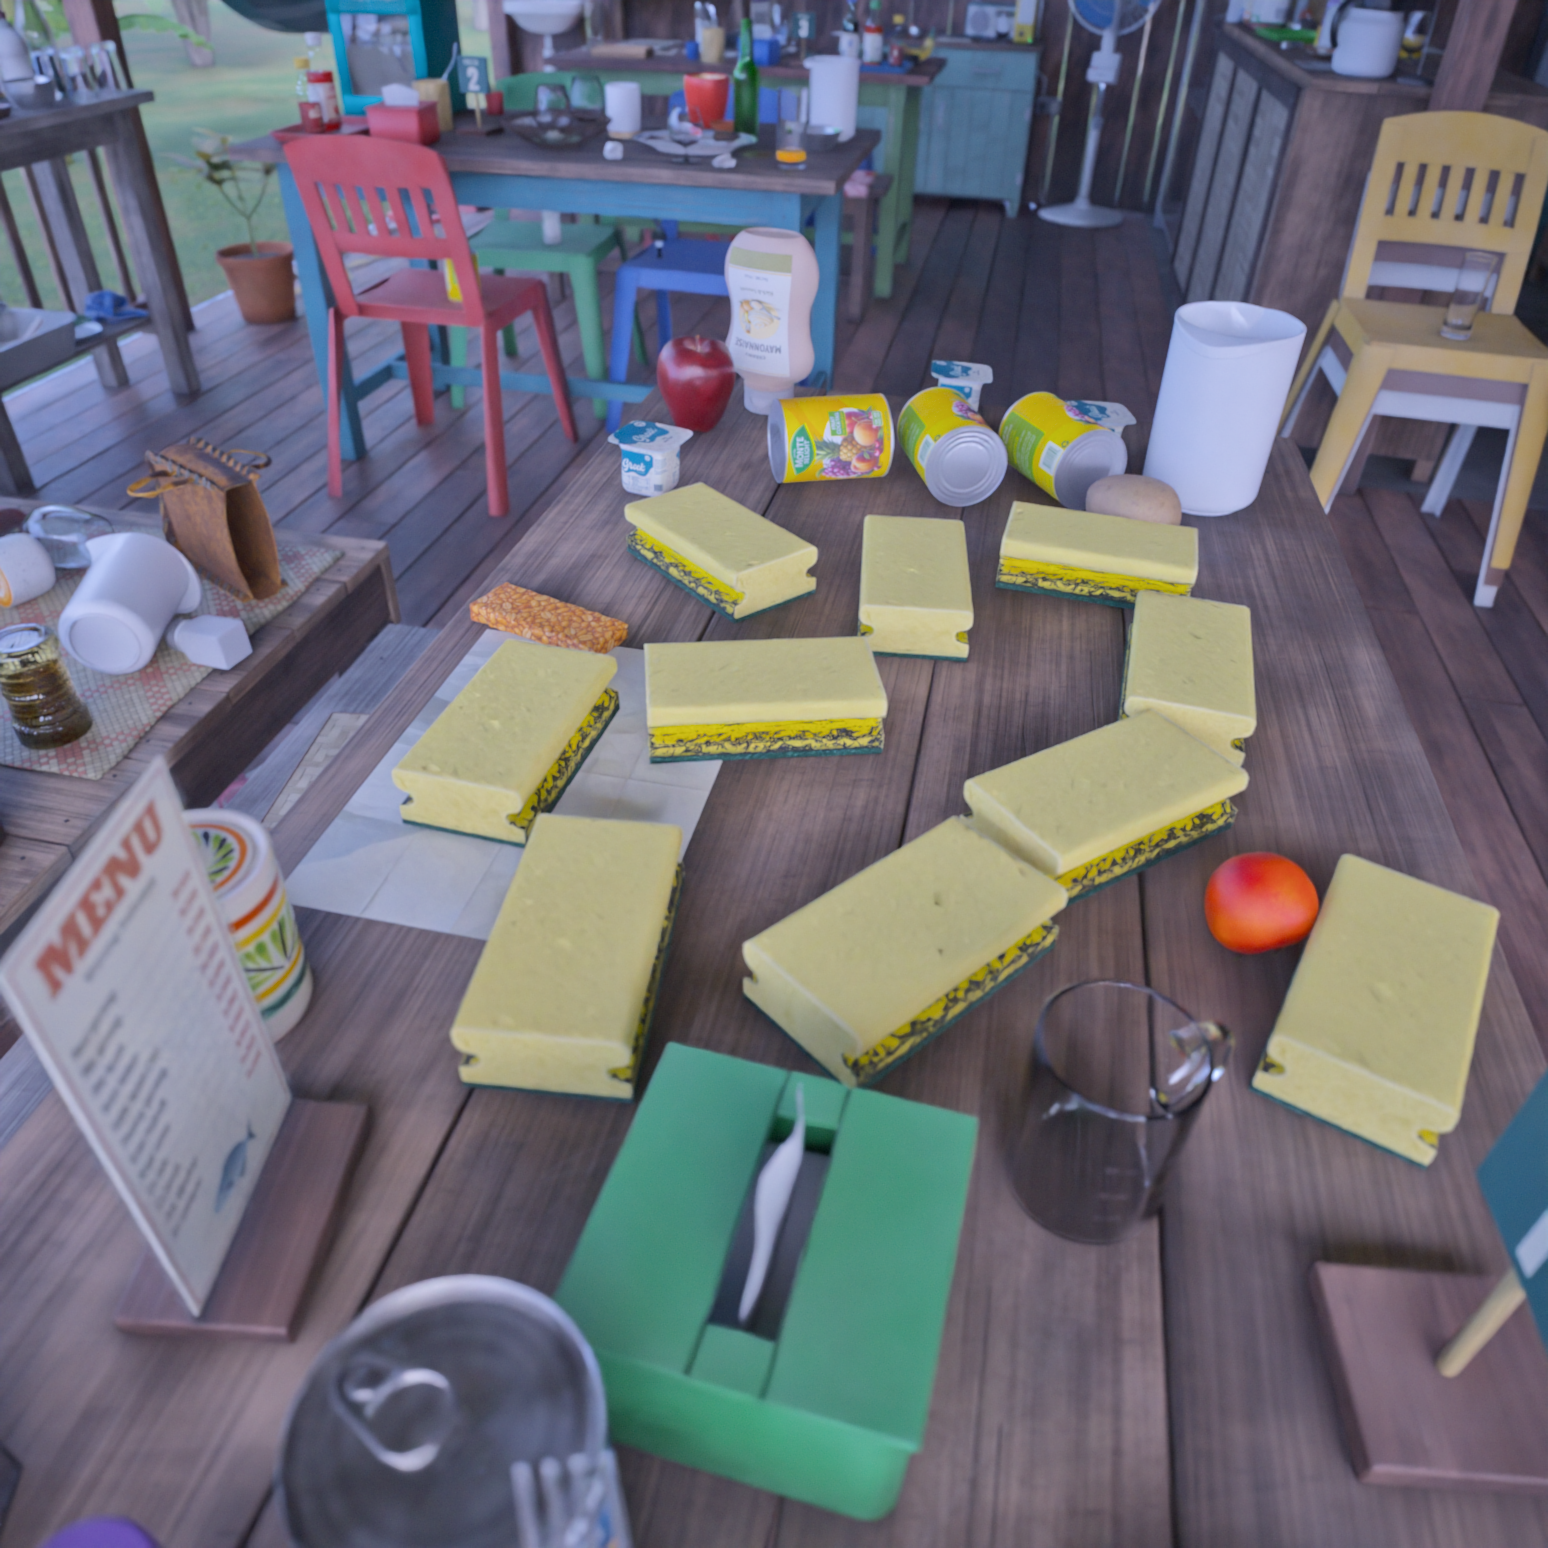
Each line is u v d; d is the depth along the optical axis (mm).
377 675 1340
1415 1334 430
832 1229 391
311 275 2644
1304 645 866
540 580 915
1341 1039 510
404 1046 546
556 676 728
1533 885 1751
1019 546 899
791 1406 344
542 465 2925
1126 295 4371
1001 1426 415
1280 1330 445
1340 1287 445
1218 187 3540
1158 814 636
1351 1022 518
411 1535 287
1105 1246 473
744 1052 549
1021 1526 389
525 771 650
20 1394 412
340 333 2631
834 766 730
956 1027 565
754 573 854
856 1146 418
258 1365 424
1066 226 5300
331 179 2323
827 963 540
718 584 882
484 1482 298
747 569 850
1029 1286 459
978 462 1022
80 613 1292
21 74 2672
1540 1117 370
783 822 685
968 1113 525
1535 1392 412
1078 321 4070
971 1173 500
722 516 920
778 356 1168
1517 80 2703
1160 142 5395
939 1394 424
